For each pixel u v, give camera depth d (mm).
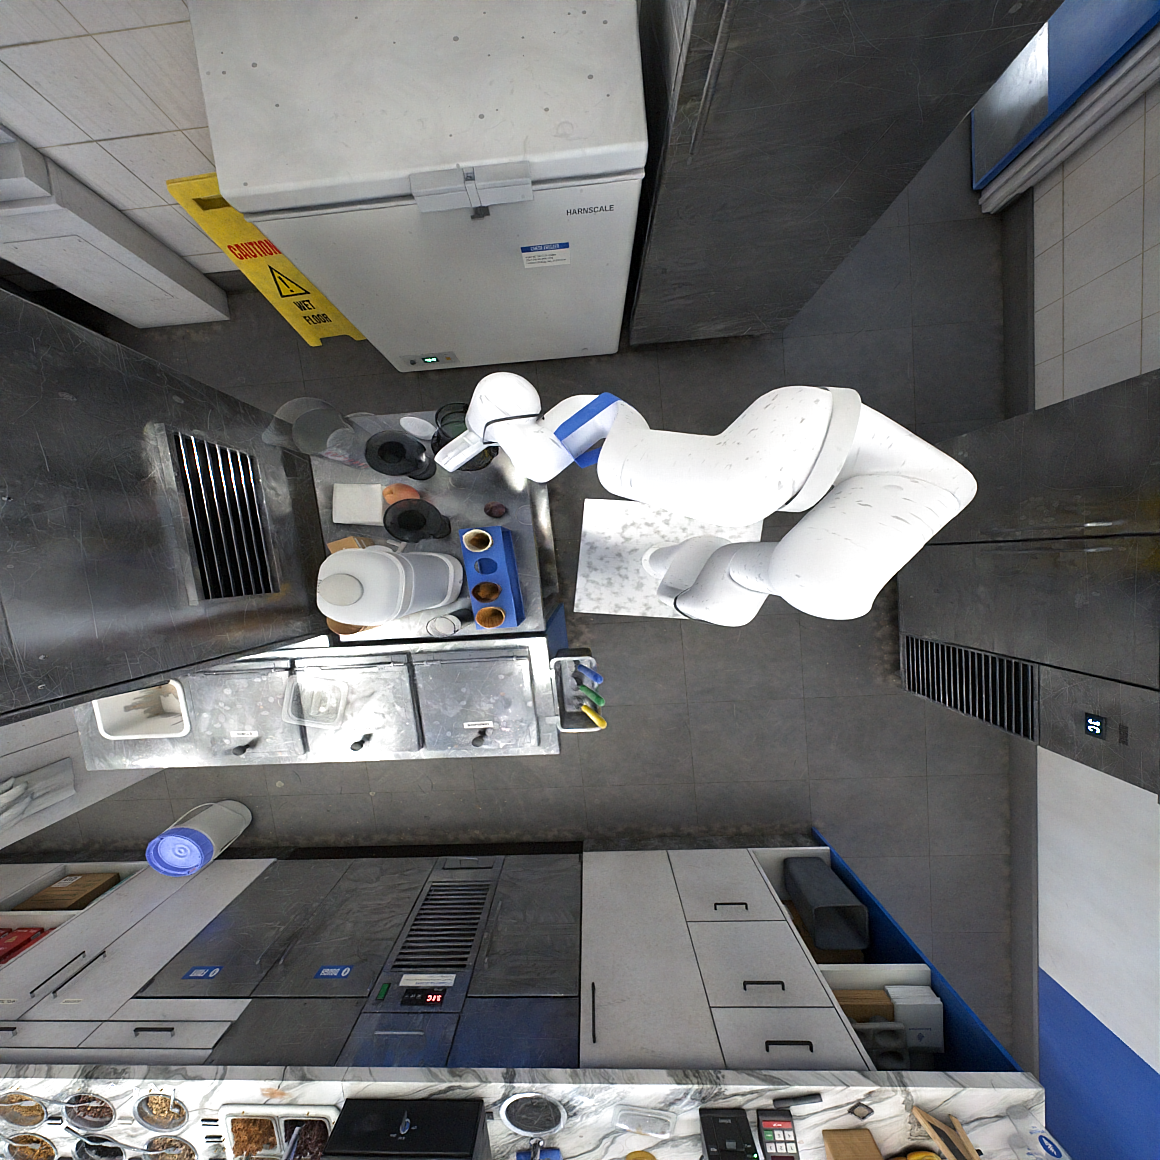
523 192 850
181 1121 1034
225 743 906
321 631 892
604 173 865
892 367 1612
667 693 1783
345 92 817
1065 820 1553
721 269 1144
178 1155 1052
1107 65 1148
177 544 594
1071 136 1267
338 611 557
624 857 1692
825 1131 932
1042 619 1076
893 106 744
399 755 920
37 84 982
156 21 886
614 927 1373
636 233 1178
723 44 608
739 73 678
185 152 1157
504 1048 1047
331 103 820
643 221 1072
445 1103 967
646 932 1347
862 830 1799
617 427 319
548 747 901
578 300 1268
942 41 651
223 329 1727
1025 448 1073
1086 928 1521
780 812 1810
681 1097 946
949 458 235
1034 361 1494
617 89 792
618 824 1853
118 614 511
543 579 1566
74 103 1025
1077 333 1361
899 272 1578
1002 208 1521
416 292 1187
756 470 229
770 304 1321
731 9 569
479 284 1170
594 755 1827
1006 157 1409
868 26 627
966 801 1764
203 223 1196
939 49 662
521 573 867
